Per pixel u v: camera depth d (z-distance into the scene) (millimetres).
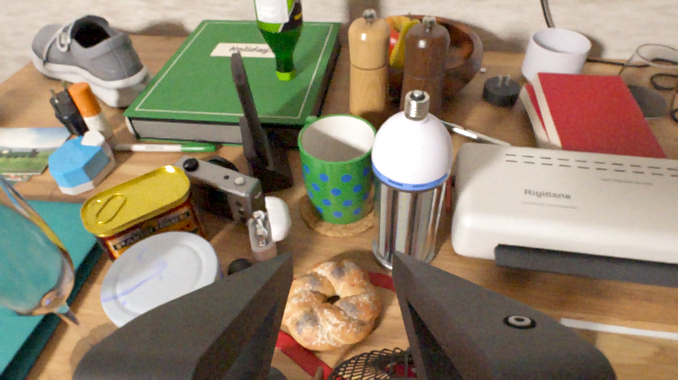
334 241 477
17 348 377
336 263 425
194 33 760
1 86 753
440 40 455
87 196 545
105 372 68
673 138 574
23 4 895
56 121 667
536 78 612
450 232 479
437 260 453
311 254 466
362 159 421
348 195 447
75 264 445
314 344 381
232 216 489
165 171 451
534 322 82
